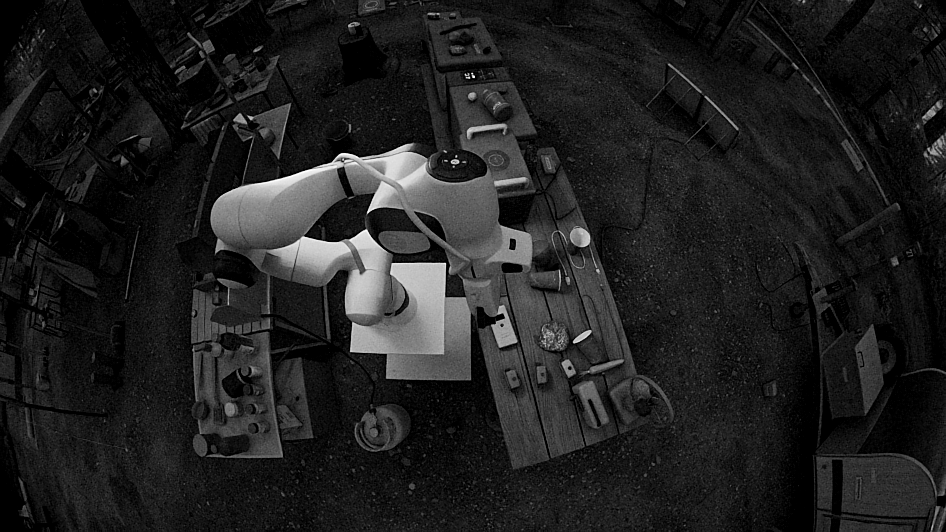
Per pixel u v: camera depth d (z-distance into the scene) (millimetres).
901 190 3601
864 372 1149
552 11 3186
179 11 3122
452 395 1745
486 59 1637
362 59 2467
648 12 3946
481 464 1609
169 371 1568
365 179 448
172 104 1904
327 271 642
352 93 2579
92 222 1266
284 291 1277
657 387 797
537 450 955
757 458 1619
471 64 1640
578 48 3084
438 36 1722
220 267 428
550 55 2957
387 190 368
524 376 1042
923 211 2824
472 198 338
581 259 1207
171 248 1917
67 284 1579
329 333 1655
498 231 421
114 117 2719
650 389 885
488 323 601
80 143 1427
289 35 3098
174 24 4142
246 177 996
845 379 1286
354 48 2319
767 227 2373
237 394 884
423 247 385
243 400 922
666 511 1509
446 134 1900
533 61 2885
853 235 2149
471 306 517
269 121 1407
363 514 1439
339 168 430
